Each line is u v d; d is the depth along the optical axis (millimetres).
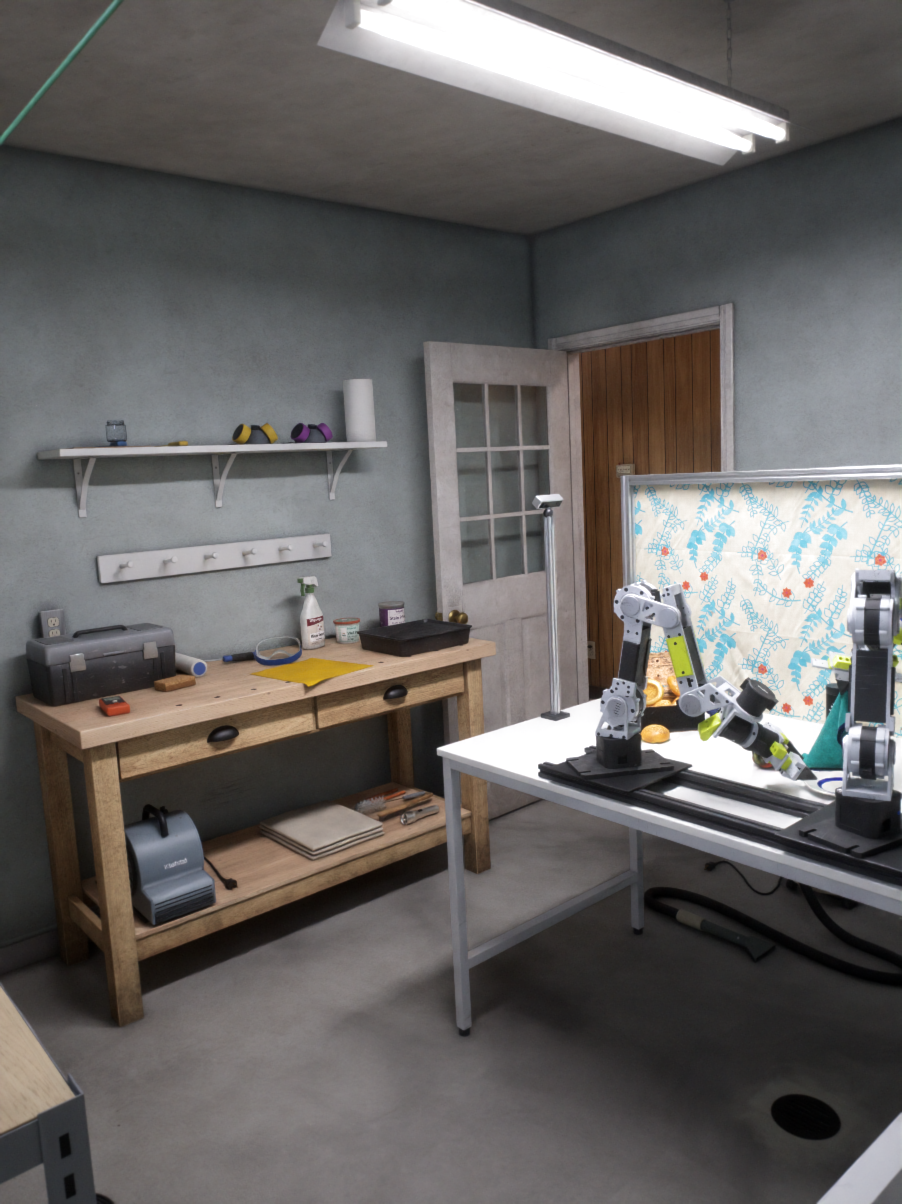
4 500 2806
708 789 1943
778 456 3350
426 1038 2456
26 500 2846
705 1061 2303
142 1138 2135
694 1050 2348
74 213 2874
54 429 2884
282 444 3157
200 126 2667
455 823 2371
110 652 2773
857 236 3034
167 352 3099
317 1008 2621
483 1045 2413
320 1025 2539
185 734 2647
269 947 2976
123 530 3049
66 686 2697
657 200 3603
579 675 4318
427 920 3101
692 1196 1885
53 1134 763
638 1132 2072
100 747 2480
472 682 3341
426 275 3778
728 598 2565
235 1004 2662
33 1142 755
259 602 3395
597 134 2899
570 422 4148
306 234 3406
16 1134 746
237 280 3243
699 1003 2549
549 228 4019
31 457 2846
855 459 3134
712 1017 2483
